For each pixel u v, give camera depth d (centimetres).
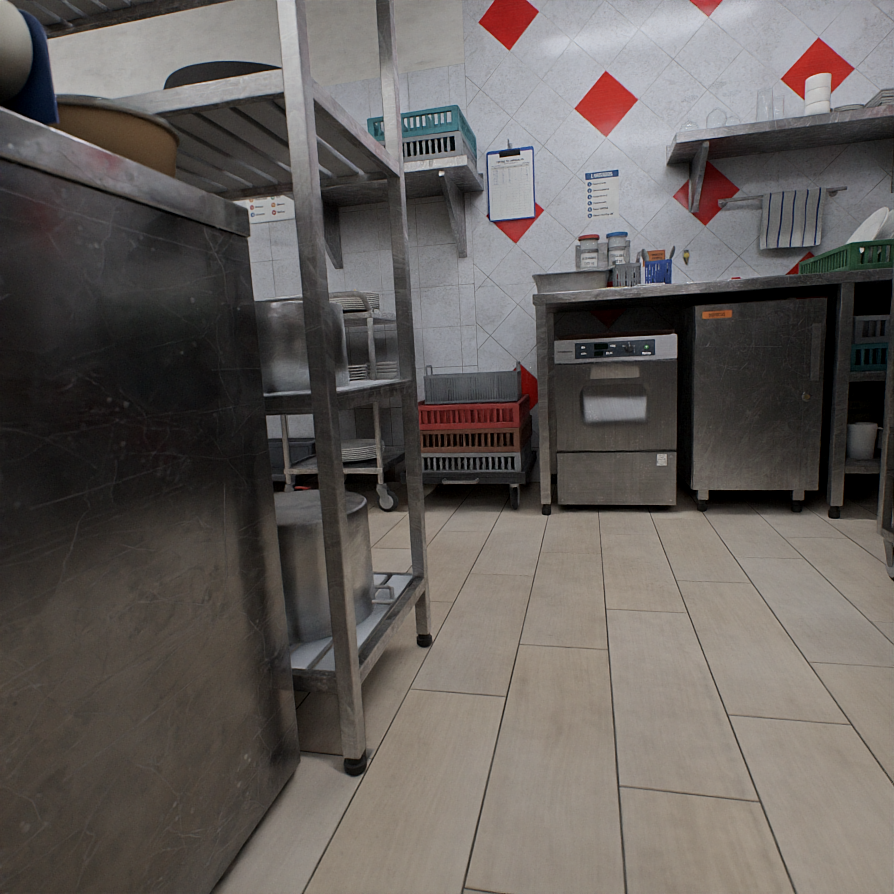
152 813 62.2
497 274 289.1
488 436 243.3
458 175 257.4
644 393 229.2
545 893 72.9
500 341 294.1
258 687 82.4
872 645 126.9
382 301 304.3
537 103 272.5
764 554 183.7
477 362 298.5
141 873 60.6
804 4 243.7
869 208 250.4
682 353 245.4
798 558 179.0
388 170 115.5
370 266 302.6
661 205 267.9
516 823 84.0
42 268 50.6
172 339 66.3
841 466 211.7
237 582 77.9
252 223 312.6
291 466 268.5
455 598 162.9
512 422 240.3
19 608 48.1
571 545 201.4
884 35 239.5
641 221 270.9
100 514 56.2
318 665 97.3
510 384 262.5
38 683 49.6
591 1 260.8
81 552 54.0
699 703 109.7
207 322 72.5
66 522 52.5
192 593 69.0
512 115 275.7
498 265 288.3
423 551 132.7
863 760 92.9
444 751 100.1
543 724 105.9
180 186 67.1
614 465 234.1
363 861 79.0
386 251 299.5
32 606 49.2
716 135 232.2
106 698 56.6
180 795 66.5
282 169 117.1
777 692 111.8
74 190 53.9
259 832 84.8
